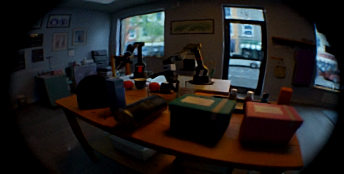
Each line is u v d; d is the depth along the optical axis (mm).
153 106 544
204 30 2874
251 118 361
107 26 3773
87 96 632
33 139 1062
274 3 1852
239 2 2227
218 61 3040
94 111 626
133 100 797
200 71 1171
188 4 2734
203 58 3161
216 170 745
